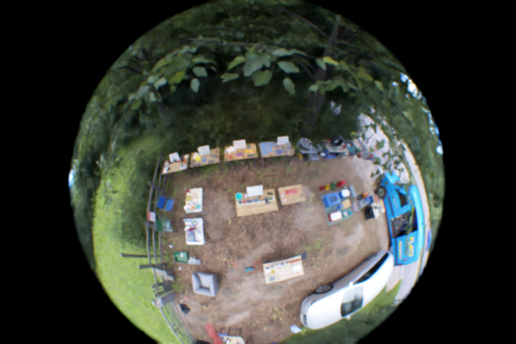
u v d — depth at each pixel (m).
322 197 4.381
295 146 5.252
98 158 3.365
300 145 4.521
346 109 4.605
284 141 4.463
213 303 2.470
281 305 2.529
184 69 0.591
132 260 2.503
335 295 1.879
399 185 3.116
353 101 4.375
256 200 3.435
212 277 2.520
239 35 0.995
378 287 1.197
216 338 1.320
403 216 2.806
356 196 4.367
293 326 1.860
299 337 1.394
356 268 2.722
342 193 4.099
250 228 3.860
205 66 3.254
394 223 3.024
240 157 4.205
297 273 2.490
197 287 2.290
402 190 2.520
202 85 4.177
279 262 2.682
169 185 4.421
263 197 3.565
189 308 2.113
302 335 1.450
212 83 4.530
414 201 1.624
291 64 0.507
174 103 5.432
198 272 2.731
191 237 2.924
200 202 3.498
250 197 3.557
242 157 4.206
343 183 4.240
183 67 0.567
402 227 2.482
